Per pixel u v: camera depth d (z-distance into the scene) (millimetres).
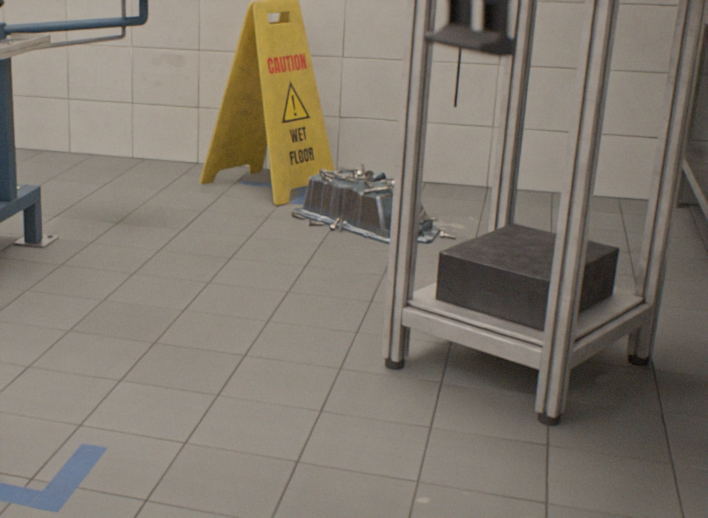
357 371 2200
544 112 3457
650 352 2221
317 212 3223
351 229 3093
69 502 1719
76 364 2224
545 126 3469
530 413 2018
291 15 3412
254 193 3506
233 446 1895
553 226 3163
